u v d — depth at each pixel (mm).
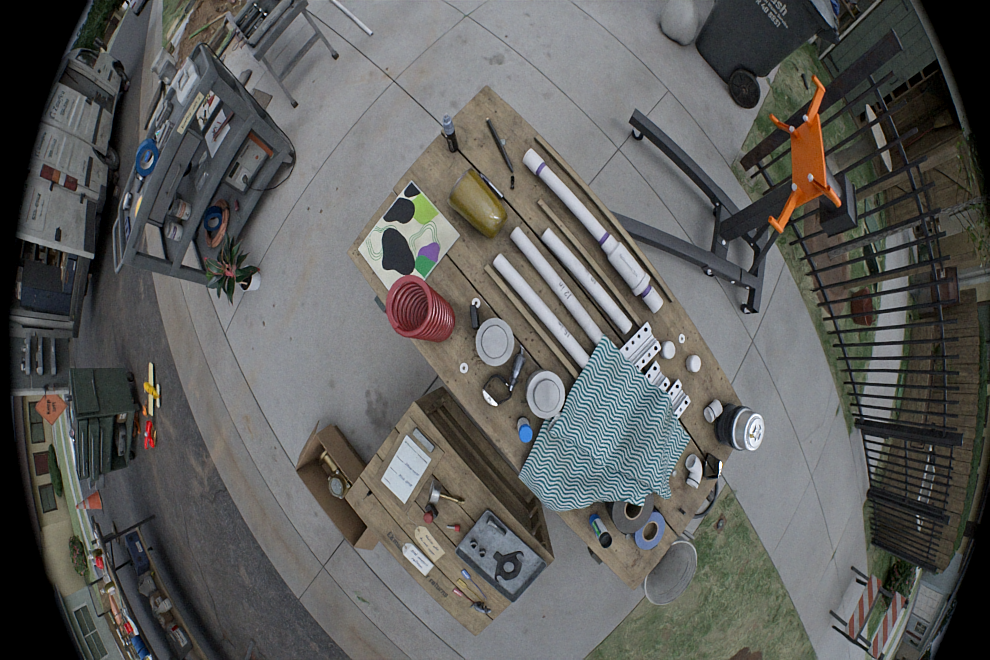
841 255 1449
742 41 1115
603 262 657
